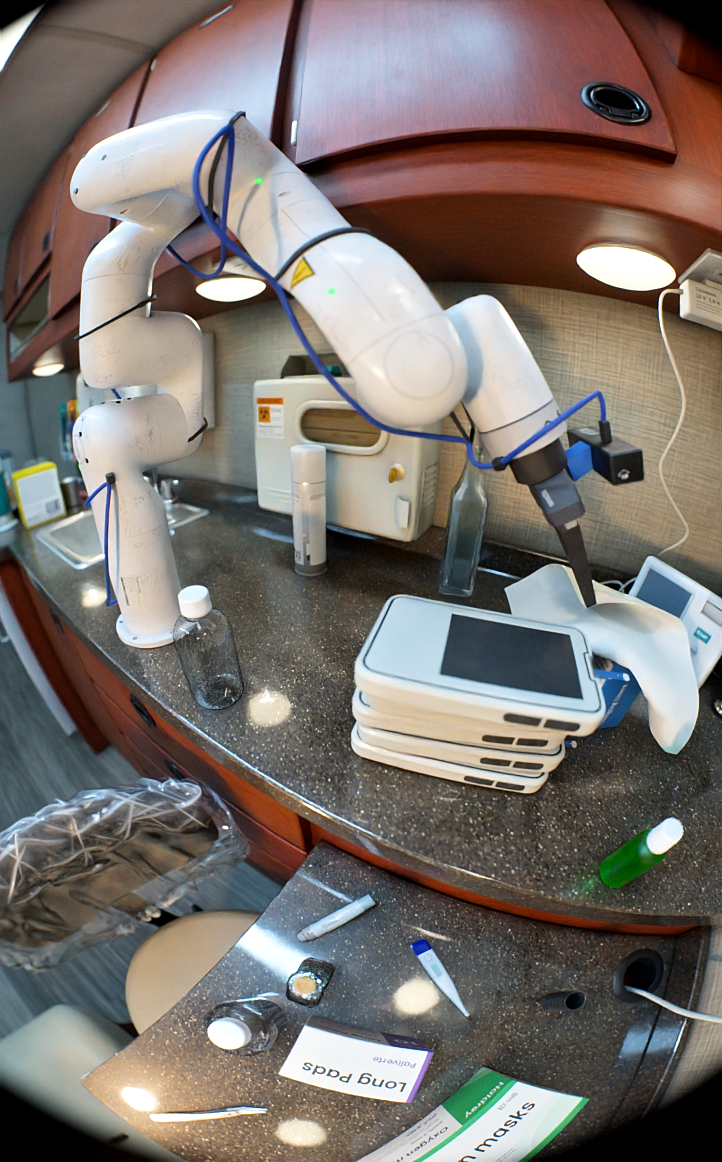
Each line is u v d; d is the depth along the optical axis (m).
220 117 0.114
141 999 0.200
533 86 0.093
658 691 0.249
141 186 0.148
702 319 0.204
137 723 0.537
